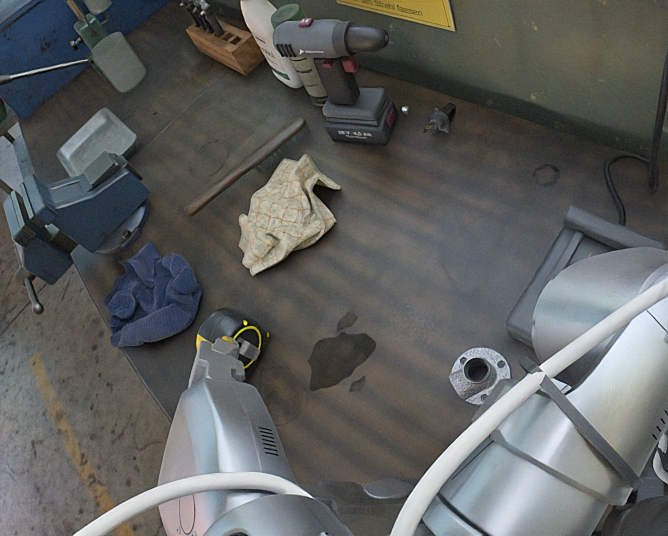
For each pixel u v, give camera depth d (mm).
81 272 579
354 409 416
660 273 158
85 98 1007
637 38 579
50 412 938
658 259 167
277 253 584
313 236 610
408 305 520
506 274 537
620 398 117
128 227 635
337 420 405
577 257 491
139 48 1164
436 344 474
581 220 501
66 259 544
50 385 1024
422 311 512
